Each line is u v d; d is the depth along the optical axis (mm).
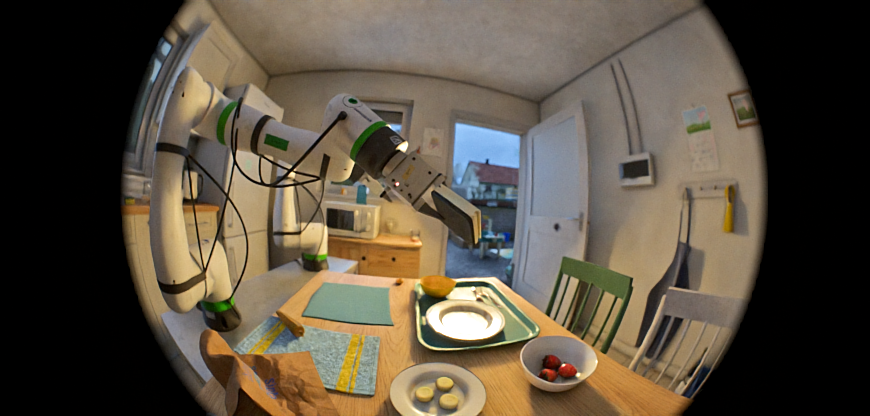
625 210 1116
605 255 1251
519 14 1010
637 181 953
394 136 359
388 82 1931
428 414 158
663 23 376
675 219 665
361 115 341
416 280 746
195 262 170
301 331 275
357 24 1166
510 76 1867
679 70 455
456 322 437
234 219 908
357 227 1470
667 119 694
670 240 683
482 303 521
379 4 981
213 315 195
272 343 212
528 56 1484
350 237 1489
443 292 571
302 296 442
